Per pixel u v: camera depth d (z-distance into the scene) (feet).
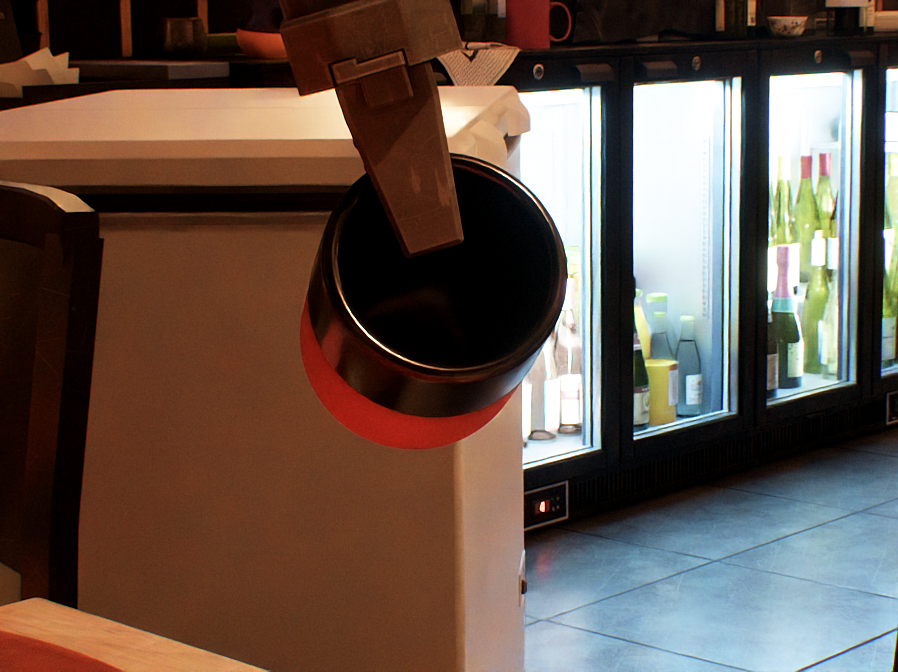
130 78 10.754
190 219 6.208
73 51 12.057
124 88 10.343
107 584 6.418
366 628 6.370
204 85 10.714
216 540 6.366
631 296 13.165
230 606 6.396
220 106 8.133
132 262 6.249
